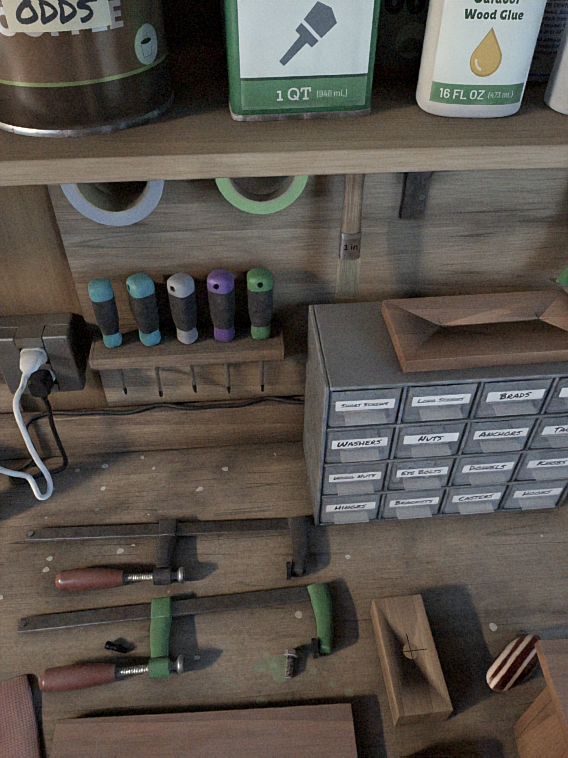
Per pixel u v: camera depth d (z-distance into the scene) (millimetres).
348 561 862
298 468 980
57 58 417
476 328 754
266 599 807
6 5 394
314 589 813
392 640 743
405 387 716
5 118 455
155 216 737
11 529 893
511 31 444
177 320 795
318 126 473
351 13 436
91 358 803
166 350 815
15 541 879
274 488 951
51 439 963
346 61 458
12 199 717
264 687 738
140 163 434
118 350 814
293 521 889
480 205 767
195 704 723
